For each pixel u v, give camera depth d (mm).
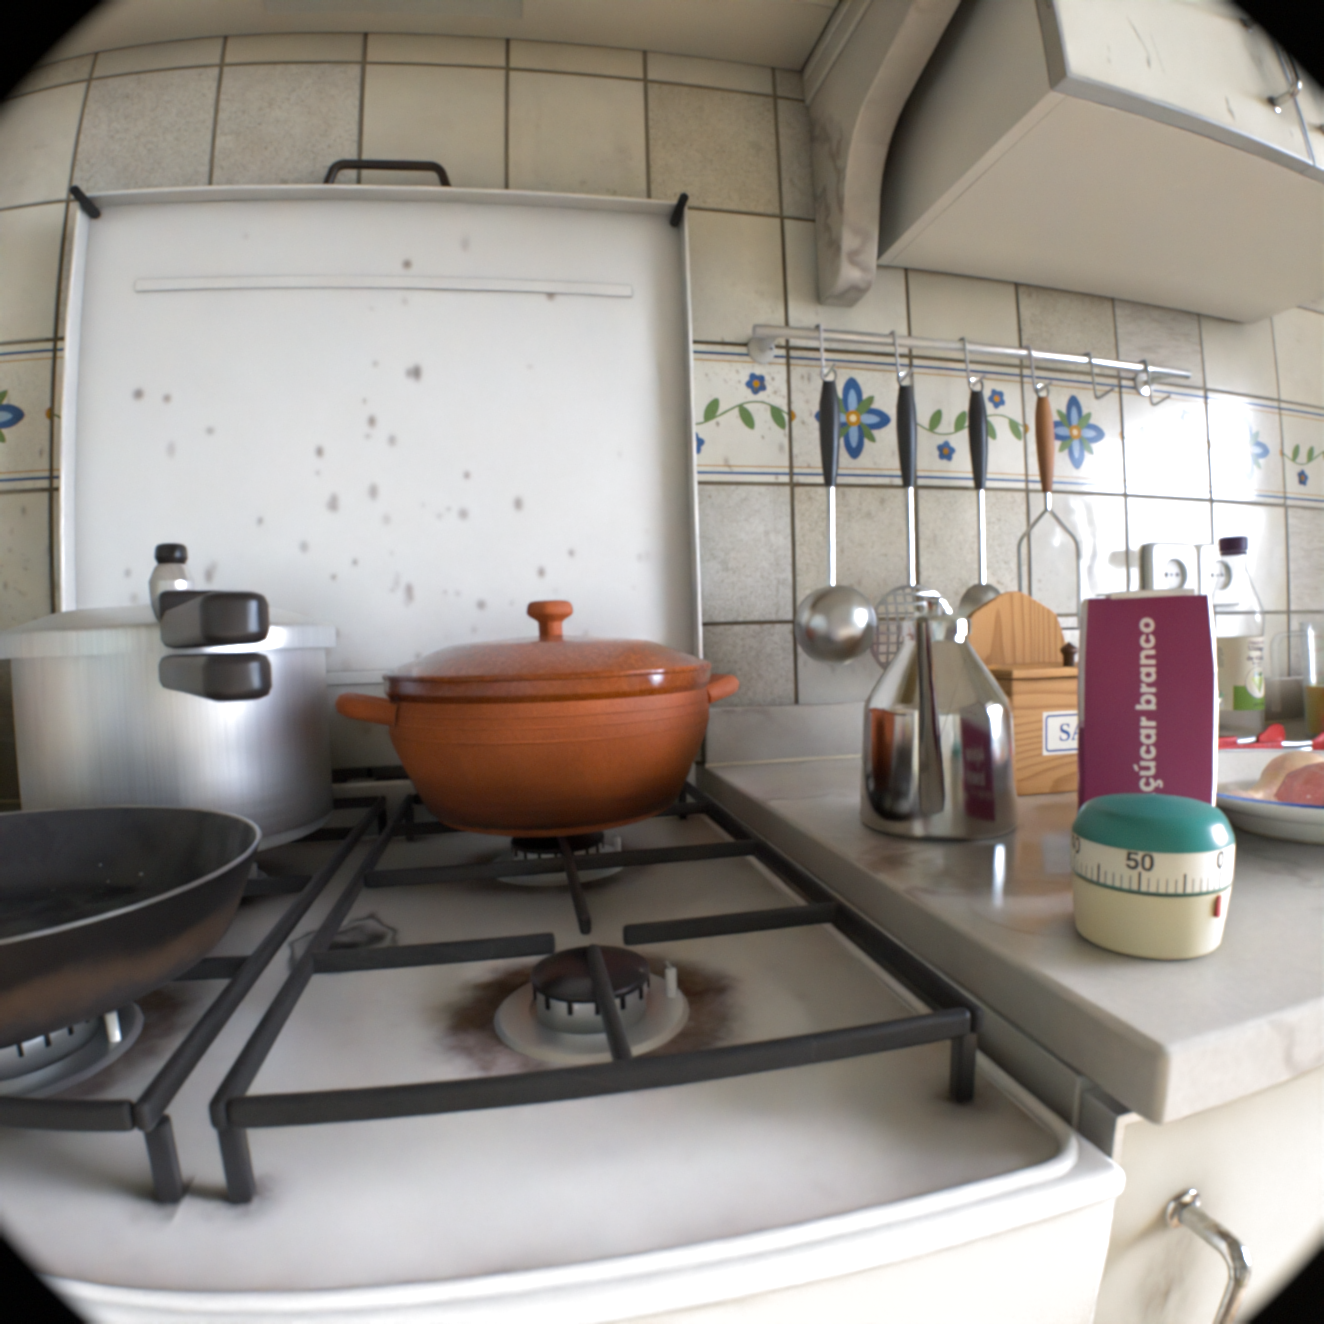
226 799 469
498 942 344
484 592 725
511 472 728
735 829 549
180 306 661
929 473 853
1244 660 817
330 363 692
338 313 692
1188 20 530
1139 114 537
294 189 663
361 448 699
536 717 473
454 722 482
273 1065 305
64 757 433
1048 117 552
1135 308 908
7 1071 269
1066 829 493
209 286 664
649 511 756
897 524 847
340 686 699
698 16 716
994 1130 252
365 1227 213
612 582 750
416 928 467
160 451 662
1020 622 692
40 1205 201
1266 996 247
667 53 774
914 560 853
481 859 616
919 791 480
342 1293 182
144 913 257
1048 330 881
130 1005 346
